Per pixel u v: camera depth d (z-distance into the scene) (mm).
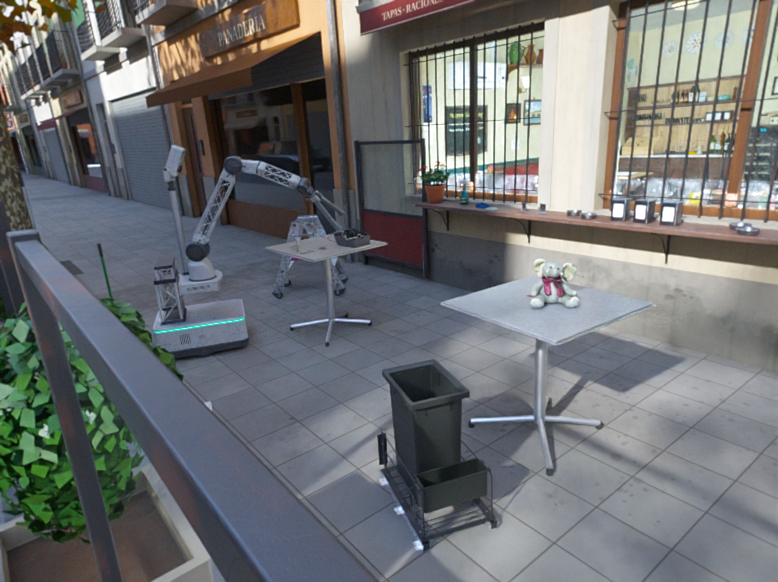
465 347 3881
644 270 3774
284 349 4034
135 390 310
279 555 183
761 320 3285
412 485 2263
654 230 3347
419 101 5198
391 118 5529
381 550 2059
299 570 176
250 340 4253
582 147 3930
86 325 428
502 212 4266
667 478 2384
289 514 202
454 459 2205
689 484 2341
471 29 4467
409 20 4609
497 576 1917
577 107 3891
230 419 3075
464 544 2066
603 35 3627
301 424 2975
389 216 5817
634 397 3071
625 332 3995
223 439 254
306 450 2729
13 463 1068
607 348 3736
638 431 2741
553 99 4019
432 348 3896
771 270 3187
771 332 3260
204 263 3947
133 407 301
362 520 2220
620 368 3430
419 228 5466
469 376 3429
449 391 2246
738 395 3042
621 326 4013
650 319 3824
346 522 2215
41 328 873
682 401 3005
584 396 3108
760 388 3107
